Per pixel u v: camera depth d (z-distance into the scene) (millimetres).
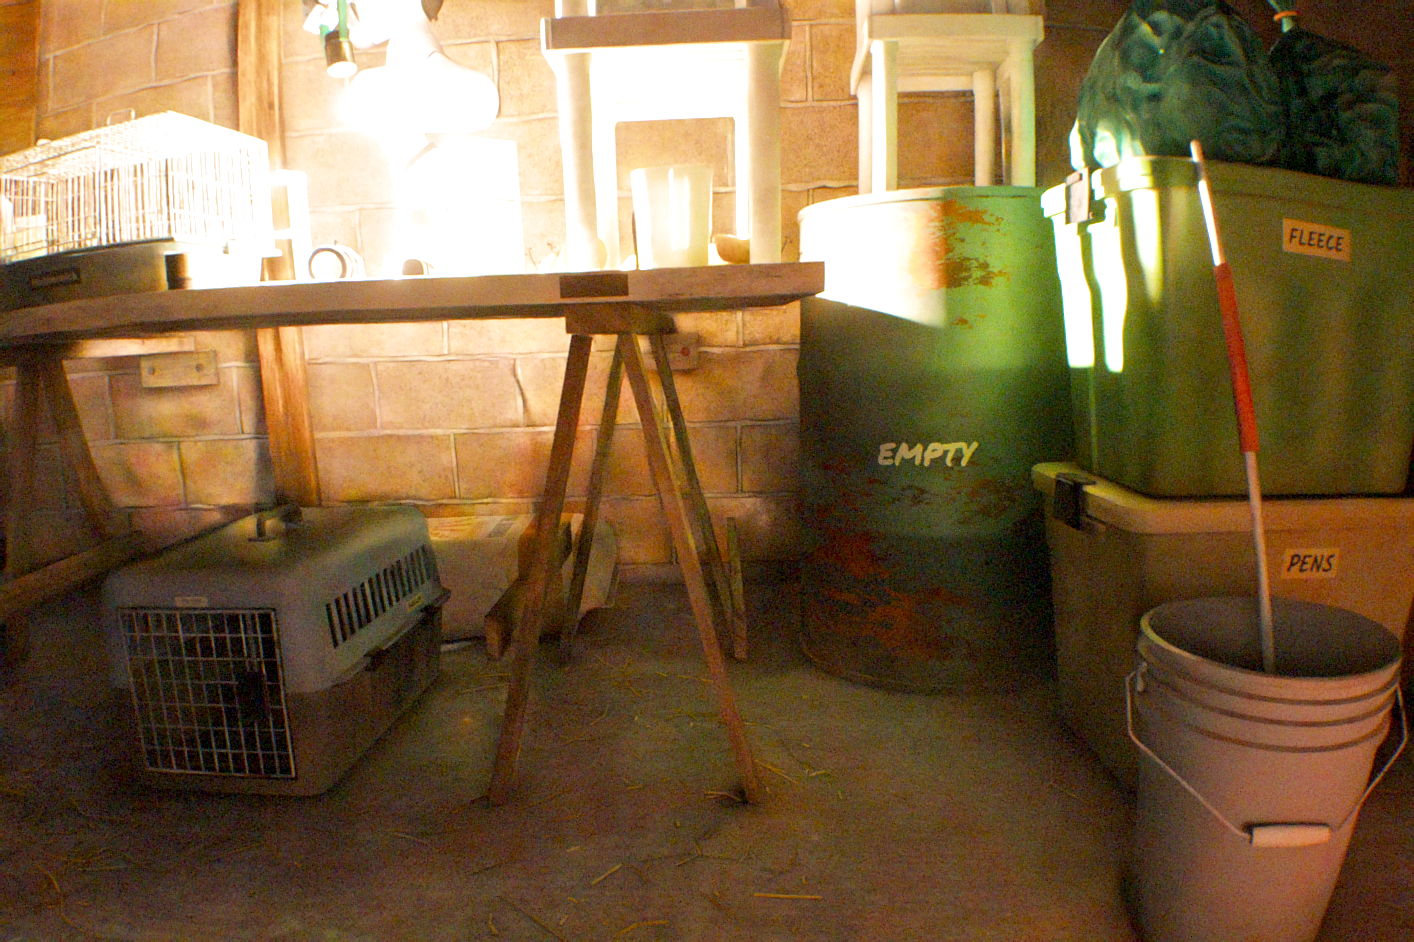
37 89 2479
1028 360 1693
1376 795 1264
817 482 1907
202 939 1116
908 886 1197
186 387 2659
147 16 2434
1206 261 1196
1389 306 1191
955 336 1677
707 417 2588
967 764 1525
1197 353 1235
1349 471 1270
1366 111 1137
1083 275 1455
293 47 2444
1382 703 861
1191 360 1239
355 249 2550
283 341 2567
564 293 1220
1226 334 1103
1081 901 1140
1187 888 966
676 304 1552
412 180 1643
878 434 1764
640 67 1386
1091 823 1324
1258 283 1203
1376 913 983
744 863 1264
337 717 1502
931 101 2381
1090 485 1413
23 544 2112
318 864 1295
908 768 1518
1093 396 1491
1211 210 1127
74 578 1875
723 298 1263
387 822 1407
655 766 1555
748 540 2654
